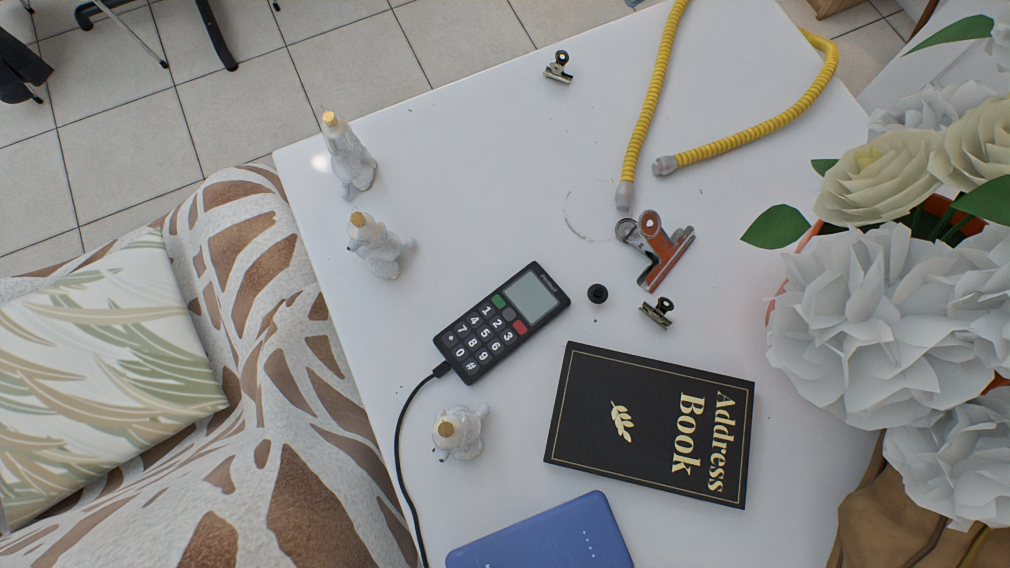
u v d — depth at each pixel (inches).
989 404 10.99
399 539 25.10
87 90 64.33
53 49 66.33
